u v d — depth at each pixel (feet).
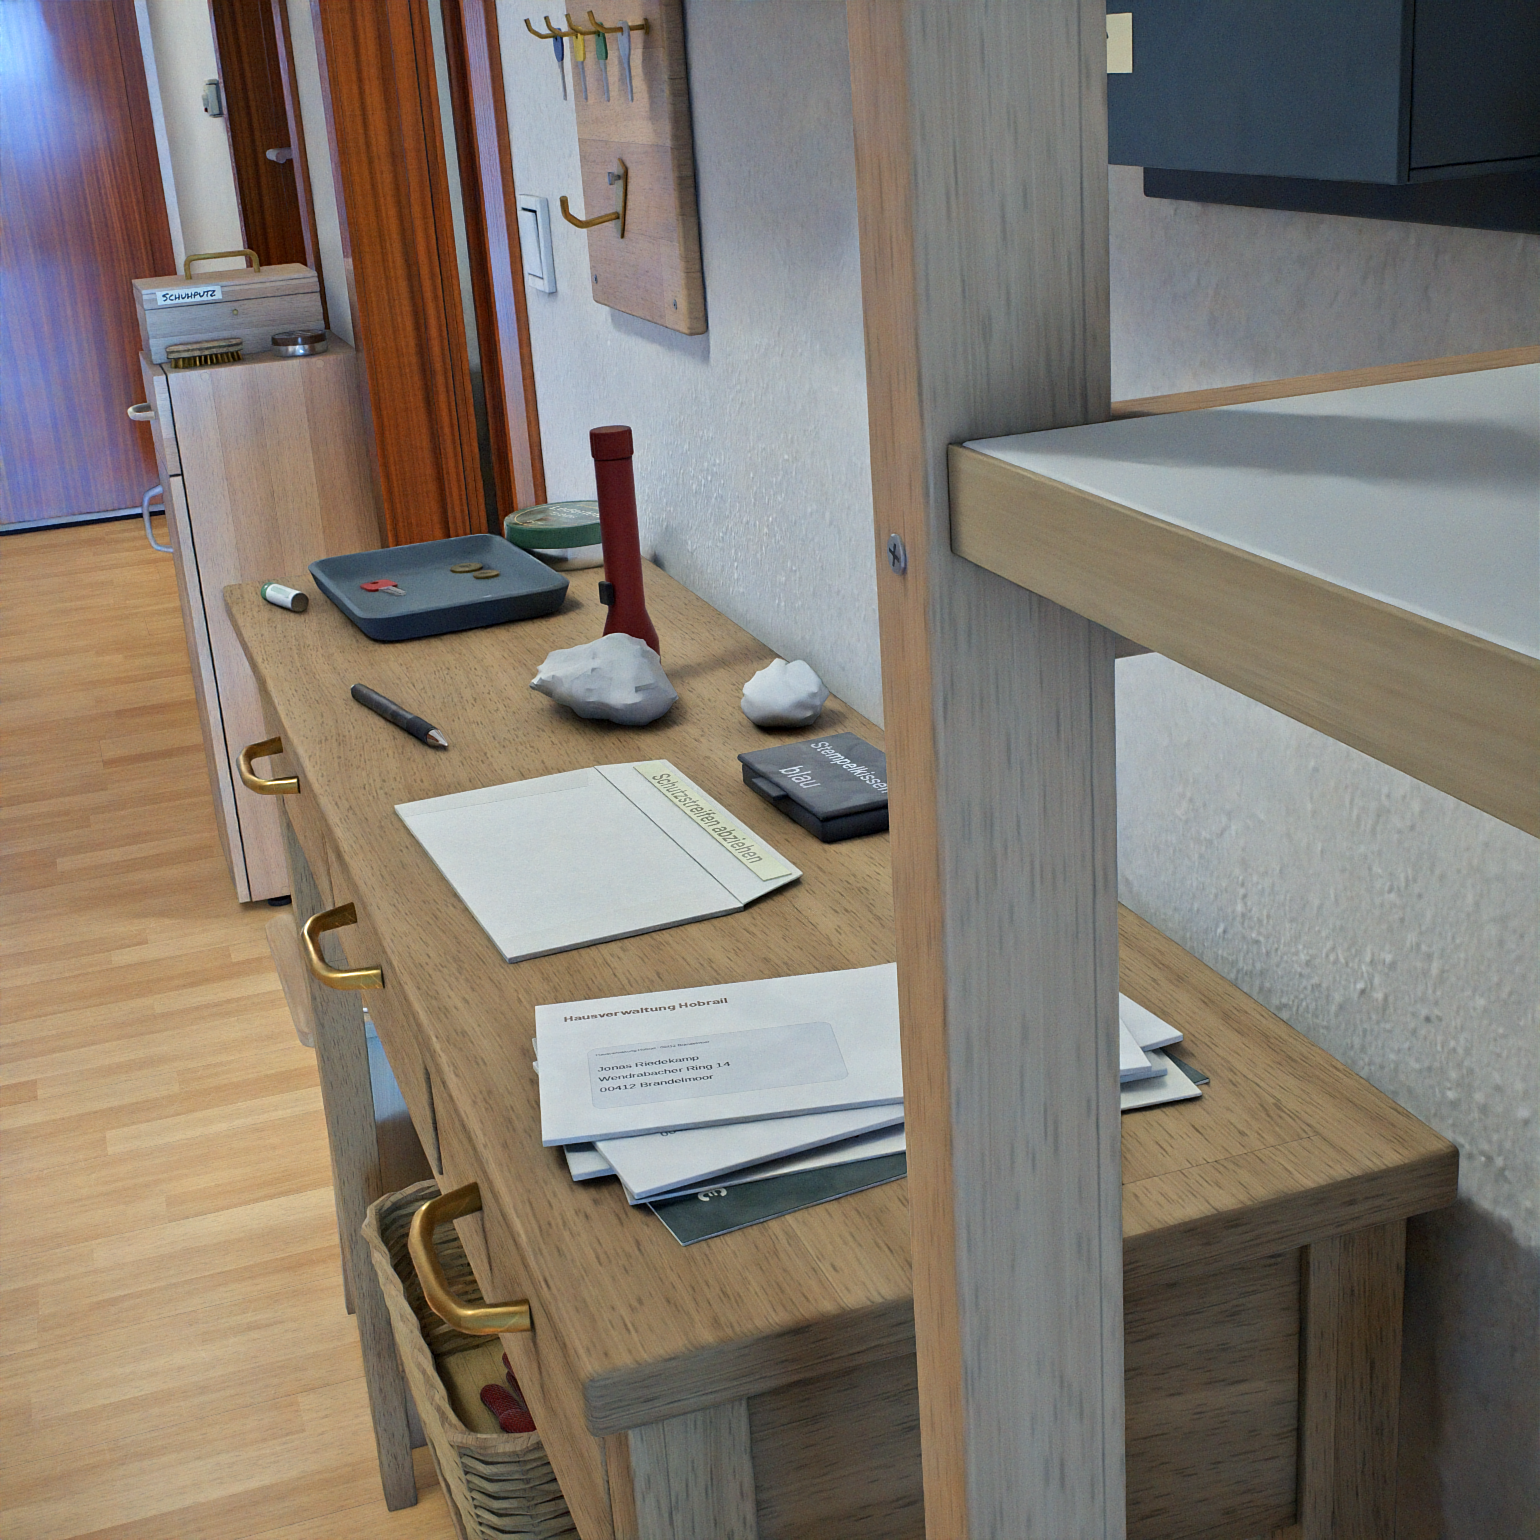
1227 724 2.809
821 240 3.928
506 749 3.884
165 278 10.218
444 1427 4.566
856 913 3.059
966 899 1.164
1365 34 1.920
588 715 3.990
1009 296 1.067
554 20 5.487
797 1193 2.326
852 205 3.753
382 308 9.450
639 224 4.861
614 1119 2.444
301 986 6.114
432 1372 4.727
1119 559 0.920
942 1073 1.205
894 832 1.212
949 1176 1.224
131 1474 6.333
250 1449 6.408
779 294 4.200
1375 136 1.932
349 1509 6.112
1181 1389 2.390
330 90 9.107
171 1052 9.041
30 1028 9.367
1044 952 1.192
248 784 4.630
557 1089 2.524
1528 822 0.683
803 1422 2.225
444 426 9.662
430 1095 3.304
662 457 5.223
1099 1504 1.330
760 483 4.521
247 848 10.298
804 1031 2.625
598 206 5.176
